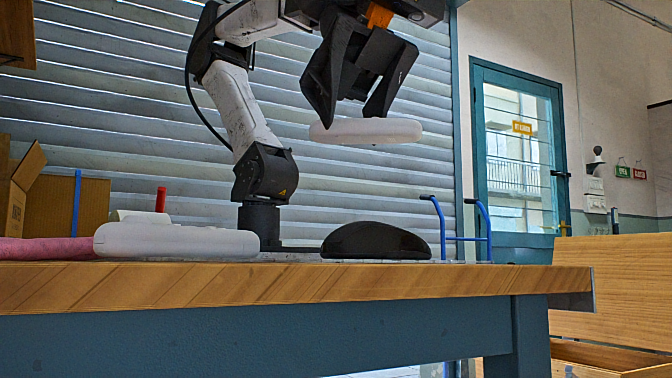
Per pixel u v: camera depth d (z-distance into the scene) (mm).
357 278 289
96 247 299
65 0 1803
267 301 259
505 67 3211
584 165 3494
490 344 372
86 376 233
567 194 3378
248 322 277
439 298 352
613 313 2050
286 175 700
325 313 303
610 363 1995
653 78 4202
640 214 3818
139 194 1859
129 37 1909
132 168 1848
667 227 3875
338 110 2362
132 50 1901
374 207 2401
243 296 252
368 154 2419
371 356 316
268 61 2200
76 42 1805
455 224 2660
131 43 1903
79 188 1325
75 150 1761
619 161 3761
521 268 363
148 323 250
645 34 4229
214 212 1986
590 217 3475
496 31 3204
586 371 1609
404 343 331
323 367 298
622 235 2126
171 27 1997
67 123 1758
